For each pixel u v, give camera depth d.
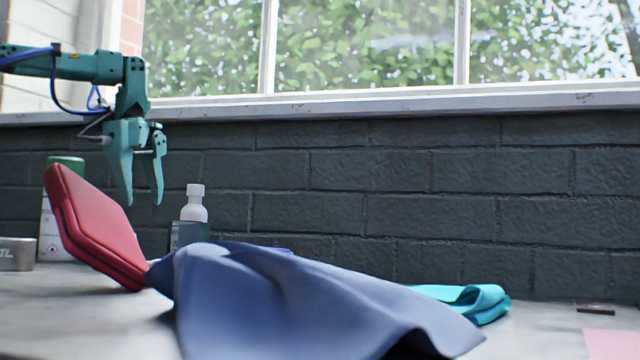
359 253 1.012
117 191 1.204
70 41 1.535
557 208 0.908
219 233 1.111
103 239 0.620
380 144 1.018
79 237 0.594
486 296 0.521
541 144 0.926
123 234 0.688
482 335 0.442
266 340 0.378
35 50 0.641
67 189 0.668
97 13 1.540
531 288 0.910
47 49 0.654
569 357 0.388
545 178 0.919
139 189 1.185
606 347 0.419
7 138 1.325
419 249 0.976
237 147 1.117
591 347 0.416
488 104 0.931
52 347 0.345
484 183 0.950
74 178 0.713
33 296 0.574
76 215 0.623
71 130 1.263
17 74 0.694
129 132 0.708
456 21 1.225
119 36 1.698
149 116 1.158
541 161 0.924
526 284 0.913
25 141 1.305
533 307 0.685
